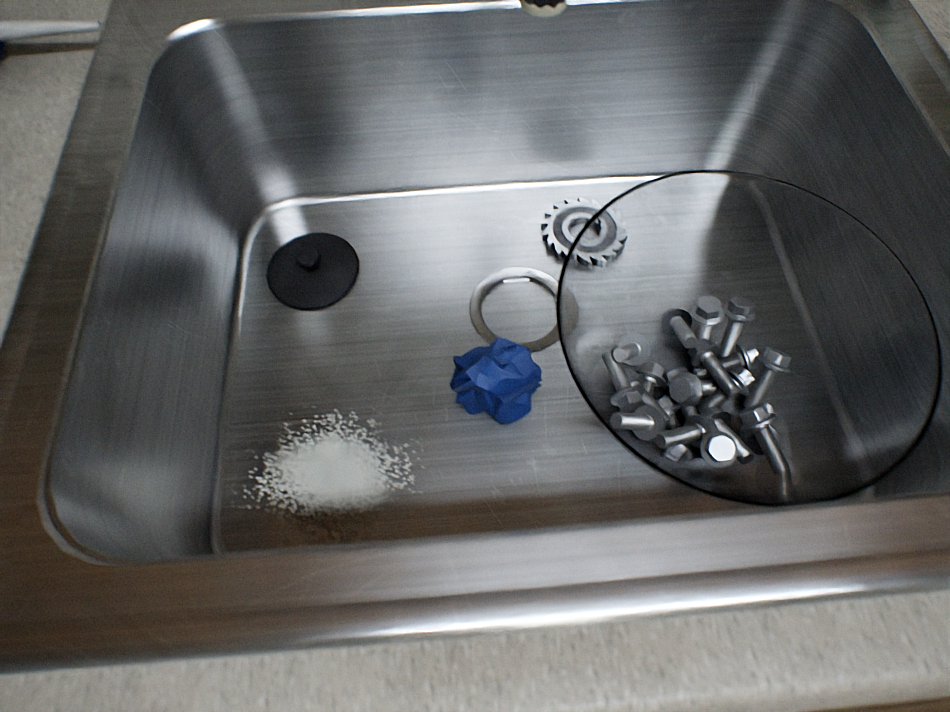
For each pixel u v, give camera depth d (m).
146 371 0.429
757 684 0.273
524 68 0.558
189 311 0.502
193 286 0.514
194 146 0.539
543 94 0.581
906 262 0.466
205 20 0.501
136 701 0.272
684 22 0.533
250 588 0.293
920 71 0.465
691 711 0.272
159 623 0.285
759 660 0.277
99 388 0.375
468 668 0.278
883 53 0.480
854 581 0.291
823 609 0.289
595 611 0.286
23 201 0.413
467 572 0.296
